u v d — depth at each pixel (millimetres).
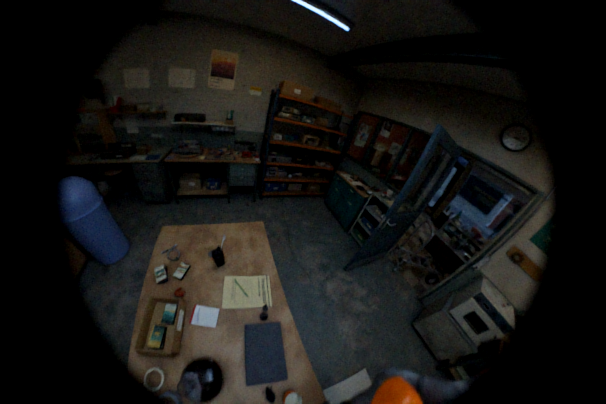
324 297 1600
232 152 2296
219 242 1003
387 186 2400
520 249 753
